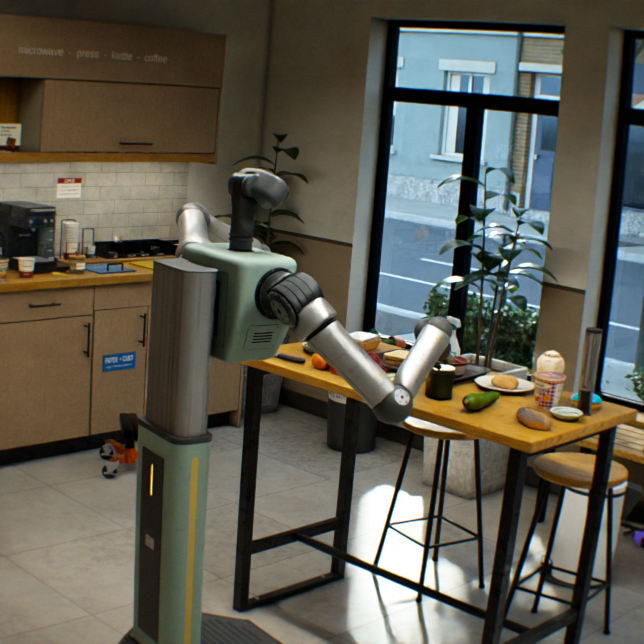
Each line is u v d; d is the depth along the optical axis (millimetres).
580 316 5322
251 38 6547
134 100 5744
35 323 5189
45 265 5344
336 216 6381
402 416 2770
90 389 5505
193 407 2865
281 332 2930
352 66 6204
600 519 3497
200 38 5965
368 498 5271
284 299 2754
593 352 3276
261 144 6760
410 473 5682
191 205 3460
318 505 5129
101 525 4655
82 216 5941
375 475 5613
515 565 4561
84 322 5389
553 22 5275
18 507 4752
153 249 6082
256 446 3856
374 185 6350
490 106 5758
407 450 4291
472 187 5896
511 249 5509
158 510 2933
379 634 3863
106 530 4606
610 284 5377
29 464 5321
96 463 5437
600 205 5252
